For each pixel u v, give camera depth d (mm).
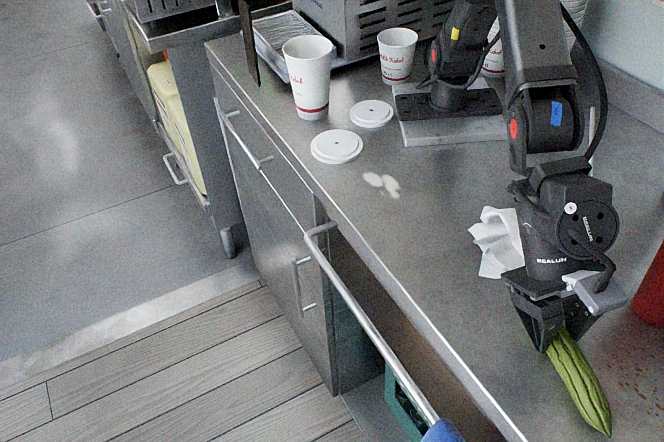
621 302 558
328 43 1022
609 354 694
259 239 1630
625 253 807
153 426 1608
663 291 679
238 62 1251
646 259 798
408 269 805
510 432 647
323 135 1026
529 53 595
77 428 1616
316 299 1269
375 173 959
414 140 996
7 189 2388
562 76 584
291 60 988
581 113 575
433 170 957
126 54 2306
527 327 680
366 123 1052
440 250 828
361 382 1521
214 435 1580
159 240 2132
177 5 1494
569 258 606
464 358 699
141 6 1408
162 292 1952
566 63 591
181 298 1927
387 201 908
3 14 3630
